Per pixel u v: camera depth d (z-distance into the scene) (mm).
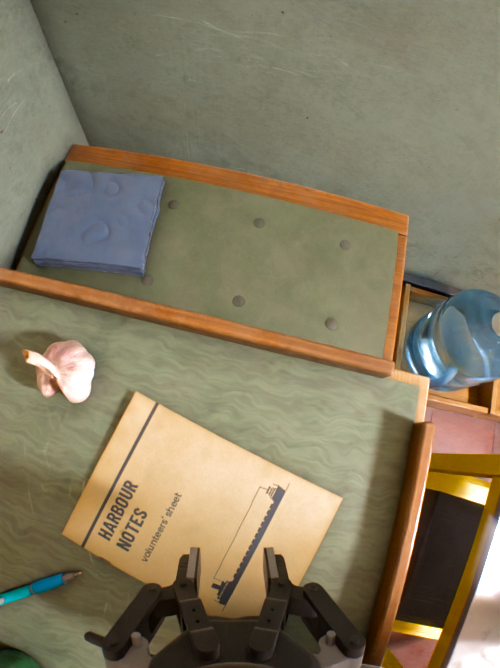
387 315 684
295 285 685
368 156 706
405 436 369
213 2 458
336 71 538
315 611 202
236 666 135
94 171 715
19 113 562
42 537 325
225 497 342
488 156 609
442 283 1100
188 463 347
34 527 326
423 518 851
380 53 486
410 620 762
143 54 568
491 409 1028
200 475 345
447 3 384
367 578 336
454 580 787
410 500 333
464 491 934
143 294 665
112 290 663
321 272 694
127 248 653
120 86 648
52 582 306
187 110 689
